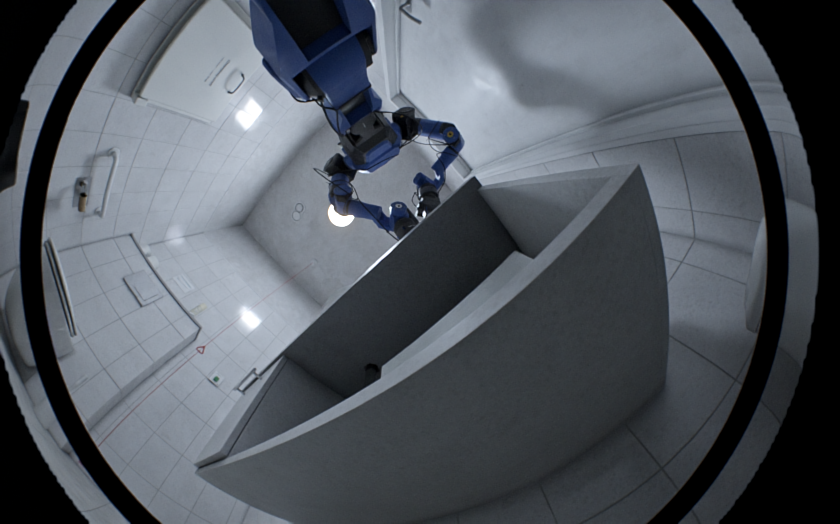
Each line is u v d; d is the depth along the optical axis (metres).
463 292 0.506
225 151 1.245
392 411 0.152
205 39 0.463
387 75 1.121
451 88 0.922
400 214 0.775
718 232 0.192
